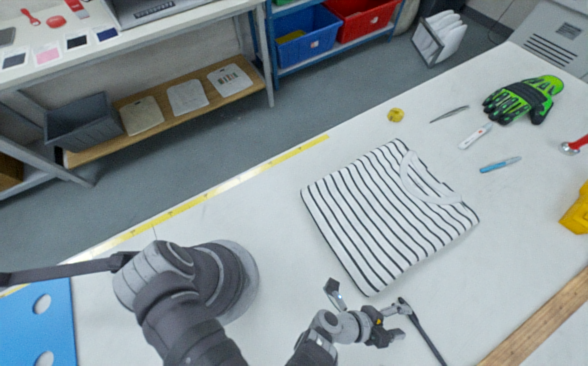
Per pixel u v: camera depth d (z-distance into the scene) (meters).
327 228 0.504
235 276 0.383
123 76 1.621
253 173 0.608
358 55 2.134
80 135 1.386
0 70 0.951
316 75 2.029
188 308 0.209
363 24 1.881
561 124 0.640
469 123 0.655
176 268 0.243
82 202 1.537
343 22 1.769
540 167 0.580
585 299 0.438
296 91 1.945
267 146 1.687
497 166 0.576
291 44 1.657
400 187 0.550
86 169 1.662
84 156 1.463
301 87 1.966
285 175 0.602
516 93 0.657
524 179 0.567
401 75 1.981
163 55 1.644
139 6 1.111
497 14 2.134
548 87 0.650
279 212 0.554
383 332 0.340
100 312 0.470
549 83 0.651
